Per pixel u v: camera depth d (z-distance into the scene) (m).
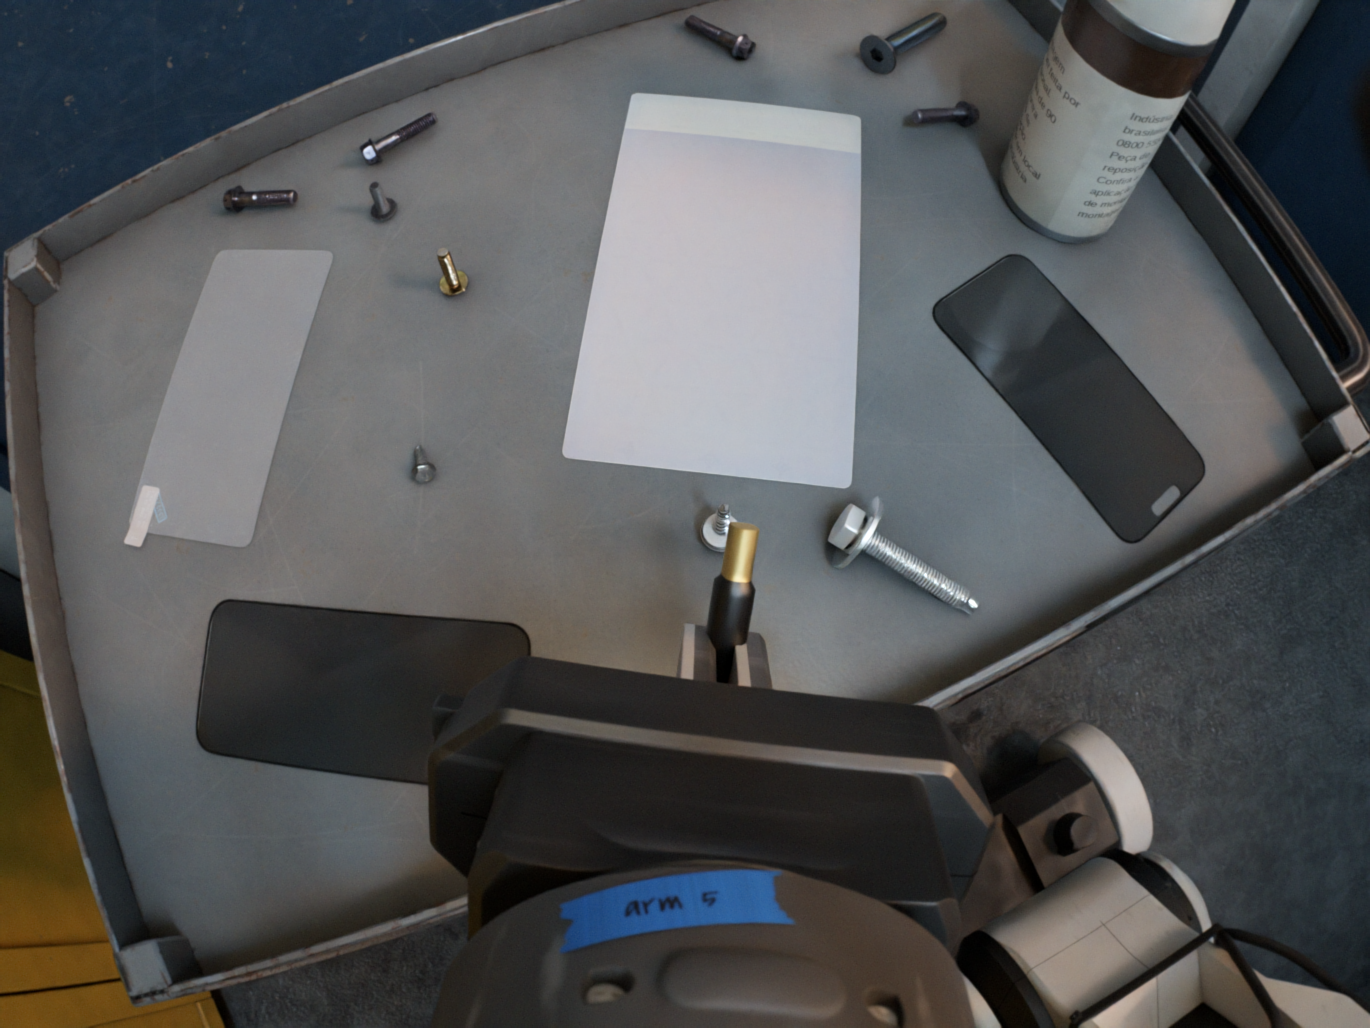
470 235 0.436
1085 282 0.430
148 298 0.428
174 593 0.376
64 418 0.405
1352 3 0.980
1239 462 0.398
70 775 0.322
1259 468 0.397
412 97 0.469
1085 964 0.503
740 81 0.471
